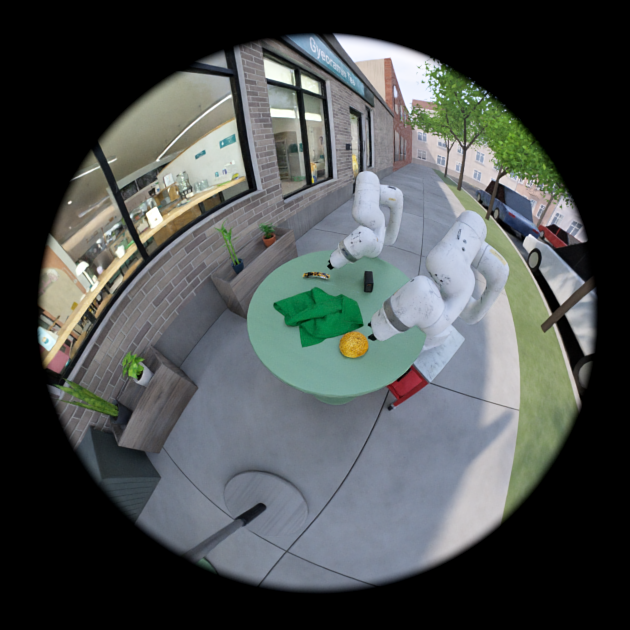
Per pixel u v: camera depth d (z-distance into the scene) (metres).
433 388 1.020
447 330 0.607
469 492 0.433
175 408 0.926
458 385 0.990
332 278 0.667
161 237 2.299
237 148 1.191
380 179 4.895
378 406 1.010
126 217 0.523
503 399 0.789
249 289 1.379
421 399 0.991
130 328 0.752
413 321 0.320
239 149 1.198
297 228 2.172
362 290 0.620
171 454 0.746
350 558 0.308
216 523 0.440
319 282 0.659
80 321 0.415
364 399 1.050
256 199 1.419
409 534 0.363
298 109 1.188
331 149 2.097
